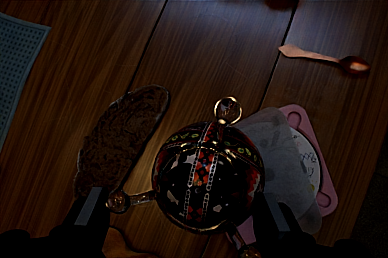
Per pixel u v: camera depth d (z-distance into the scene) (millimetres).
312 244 128
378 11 443
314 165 408
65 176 459
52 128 468
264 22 457
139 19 474
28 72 480
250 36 456
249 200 171
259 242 164
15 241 123
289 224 151
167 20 470
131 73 466
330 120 433
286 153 413
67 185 457
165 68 462
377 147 423
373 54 437
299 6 454
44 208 457
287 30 464
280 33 453
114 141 443
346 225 416
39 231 454
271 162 413
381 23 440
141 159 451
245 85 449
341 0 450
